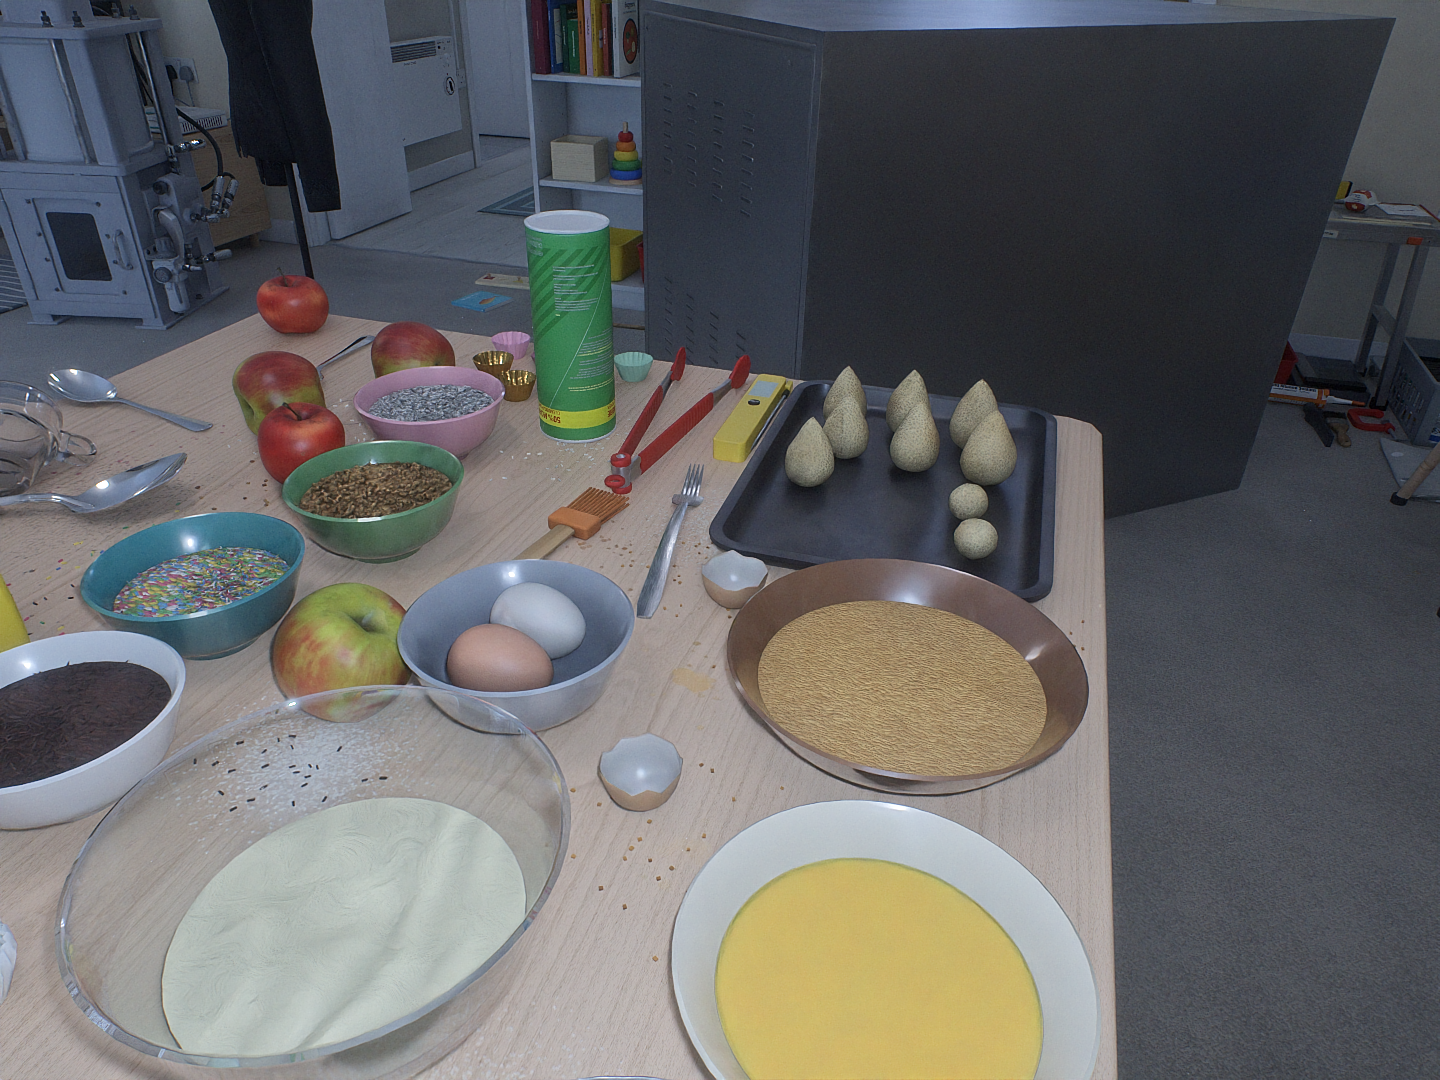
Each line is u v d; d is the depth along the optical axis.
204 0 3.709
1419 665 1.846
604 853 0.476
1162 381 2.138
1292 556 2.164
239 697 0.567
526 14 3.095
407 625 0.536
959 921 0.423
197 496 0.763
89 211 3.043
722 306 2.013
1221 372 2.200
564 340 0.808
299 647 0.515
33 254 3.110
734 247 1.909
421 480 0.711
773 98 1.661
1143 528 2.255
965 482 0.805
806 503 0.770
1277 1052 1.198
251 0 2.413
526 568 0.591
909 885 0.438
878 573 0.618
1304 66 1.880
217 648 0.570
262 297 1.034
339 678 0.514
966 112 1.643
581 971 0.422
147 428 0.863
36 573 0.670
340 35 3.952
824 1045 0.374
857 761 0.495
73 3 2.927
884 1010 0.387
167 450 0.828
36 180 2.993
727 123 1.836
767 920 0.421
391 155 4.380
